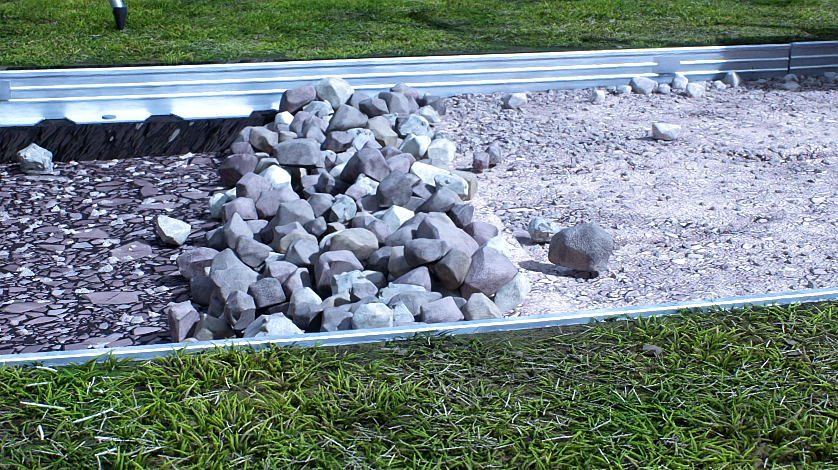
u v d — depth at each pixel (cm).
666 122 208.4
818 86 239.2
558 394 90.8
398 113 204.4
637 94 229.0
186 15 266.5
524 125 205.7
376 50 231.4
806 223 155.3
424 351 97.9
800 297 110.2
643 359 97.5
